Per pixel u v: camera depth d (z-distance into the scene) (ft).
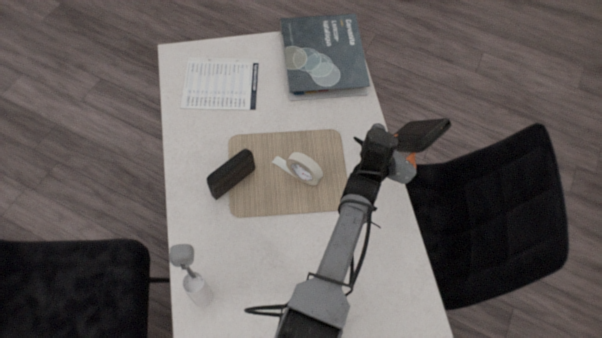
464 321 5.749
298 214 3.689
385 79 7.471
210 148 3.939
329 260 2.197
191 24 7.867
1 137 6.716
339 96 4.230
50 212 6.212
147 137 6.806
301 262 3.508
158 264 5.939
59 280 4.332
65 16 7.846
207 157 3.897
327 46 4.298
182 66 4.337
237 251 3.530
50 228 6.108
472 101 7.330
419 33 7.964
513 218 3.922
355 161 3.932
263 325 3.286
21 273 4.338
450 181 4.796
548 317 5.809
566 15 8.297
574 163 6.868
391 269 3.509
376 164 2.610
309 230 3.629
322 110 4.163
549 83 7.557
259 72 4.337
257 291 3.395
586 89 7.528
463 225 4.577
